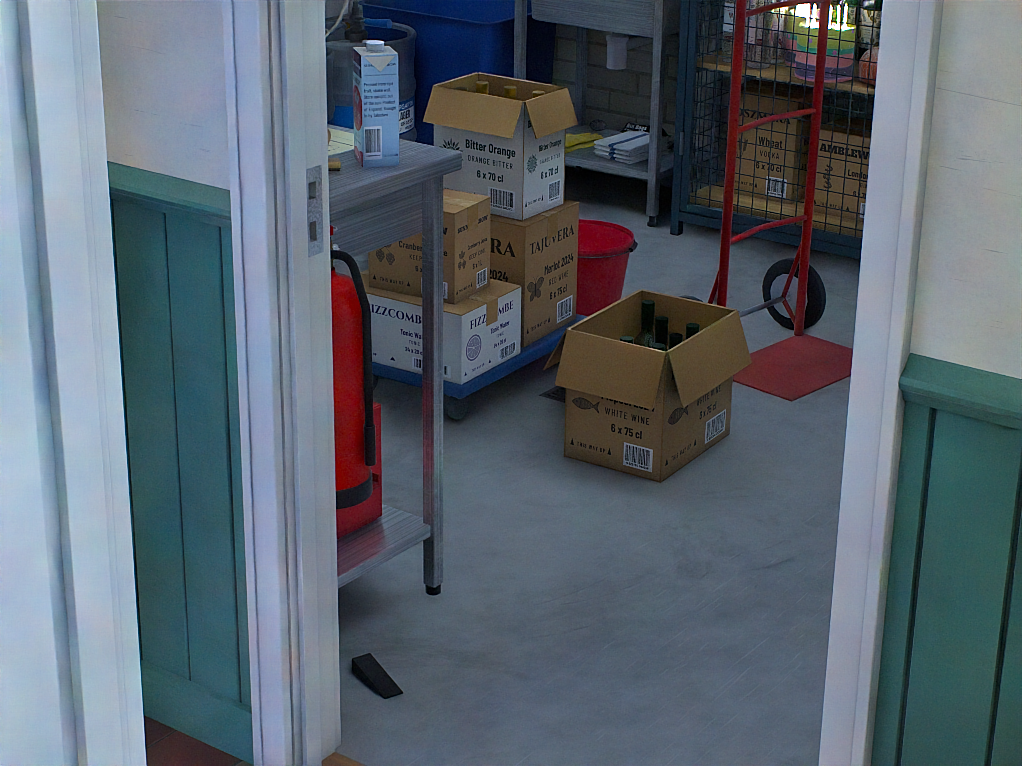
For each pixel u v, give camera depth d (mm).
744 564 3978
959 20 2149
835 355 5093
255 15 2748
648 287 5611
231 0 2762
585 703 3462
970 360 2263
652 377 4240
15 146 1281
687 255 5897
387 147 3412
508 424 4648
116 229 3094
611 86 6616
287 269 2915
